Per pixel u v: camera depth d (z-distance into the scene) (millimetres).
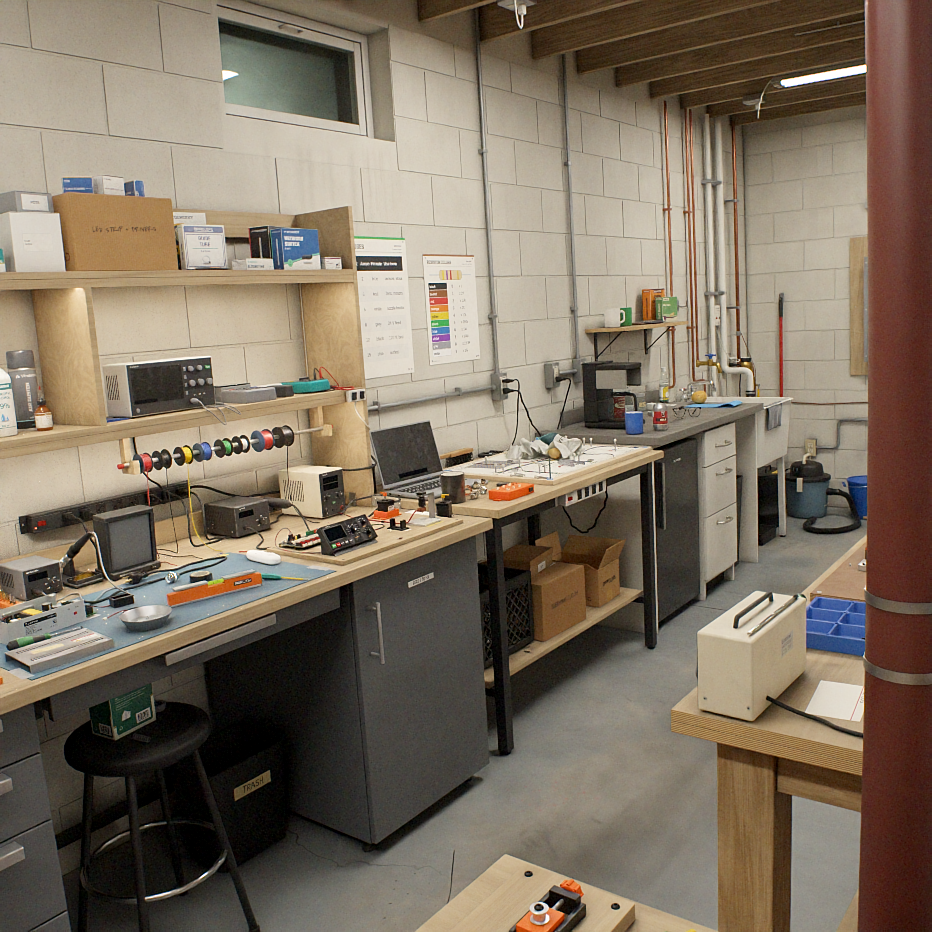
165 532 2689
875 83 906
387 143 3418
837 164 5888
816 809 2603
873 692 1006
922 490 937
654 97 5087
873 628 996
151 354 2661
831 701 1332
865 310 5827
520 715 3358
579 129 4508
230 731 2694
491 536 2942
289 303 3070
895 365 930
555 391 4436
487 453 3914
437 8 3455
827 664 1467
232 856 2172
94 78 2466
